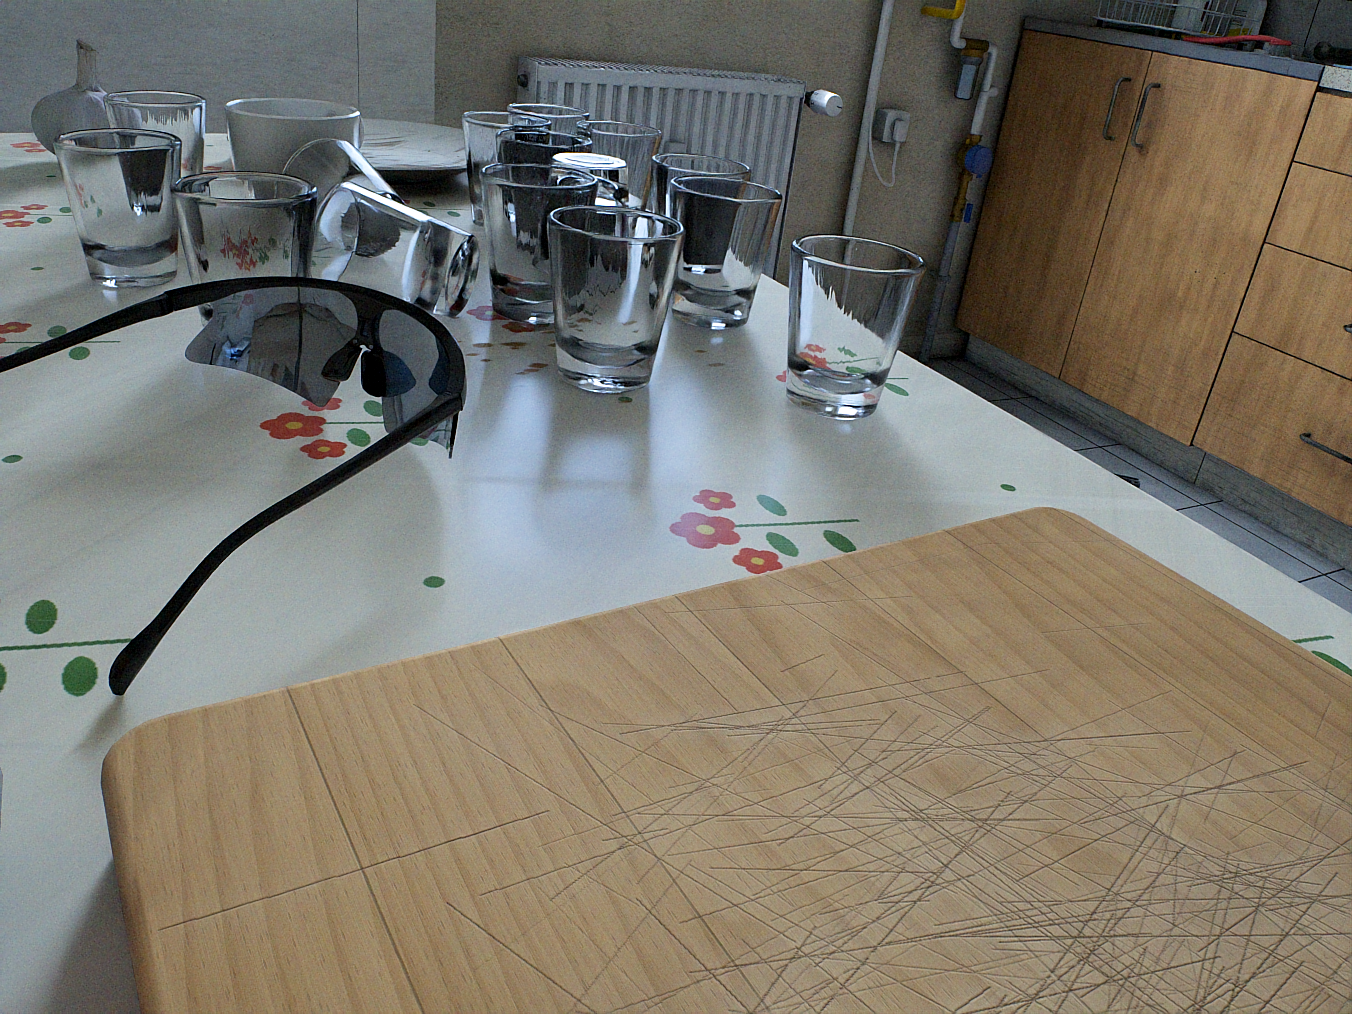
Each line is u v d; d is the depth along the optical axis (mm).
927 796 180
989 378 2770
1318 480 1963
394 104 1728
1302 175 1904
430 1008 133
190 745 170
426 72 1725
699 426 367
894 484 343
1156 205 2200
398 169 616
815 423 382
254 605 243
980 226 2674
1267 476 2058
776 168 2198
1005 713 204
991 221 2637
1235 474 2195
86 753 194
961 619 233
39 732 198
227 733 174
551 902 151
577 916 149
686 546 291
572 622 215
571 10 1966
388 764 172
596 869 157
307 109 581
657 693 197
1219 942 157
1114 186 2290
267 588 250
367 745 176
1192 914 162
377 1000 133
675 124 2045
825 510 321
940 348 2863
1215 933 158
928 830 173
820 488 334
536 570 271
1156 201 2198
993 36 2446
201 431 320
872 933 152
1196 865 171
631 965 143
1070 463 377
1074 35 2320
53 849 173
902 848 168
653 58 2089
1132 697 213
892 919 155
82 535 261
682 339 449
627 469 330
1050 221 2466
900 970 147
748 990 141
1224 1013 145
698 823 168
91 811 182
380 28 1660
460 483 309
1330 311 1895
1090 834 176
